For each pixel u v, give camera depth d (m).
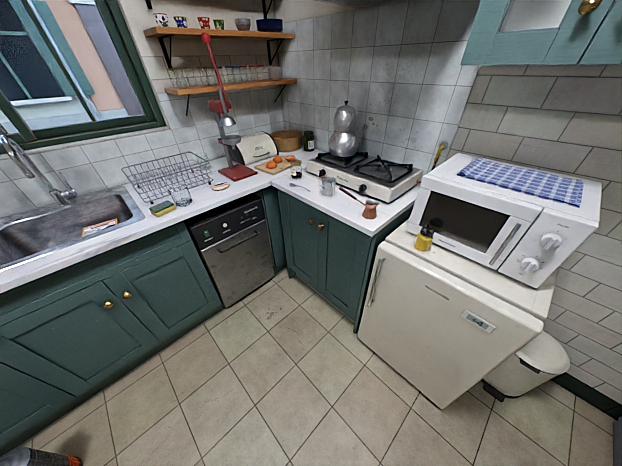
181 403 1.225
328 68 1.378
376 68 1.180
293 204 1.342
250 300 1.741
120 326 1.128
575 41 0.549
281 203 1.425
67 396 1.092
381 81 1.191
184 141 1.447
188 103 1.289
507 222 0.699
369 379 1.295
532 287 0.747
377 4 1.058
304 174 1.376
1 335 0.823
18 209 1.086
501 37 0.631
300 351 1.428
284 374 1.326
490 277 0.785
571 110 0.789
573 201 0.643
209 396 1.248
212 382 1.302
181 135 1.420
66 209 1.123
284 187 1.244
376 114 1.292
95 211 1.202
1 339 0.828
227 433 1.122
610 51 0.521
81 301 0.953
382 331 1.205
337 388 1.263
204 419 1.168
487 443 1.070
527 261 0.689
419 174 1.159
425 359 1.052
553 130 0.841
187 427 1.144
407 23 1.002
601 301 0.962
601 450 1.042
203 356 1.418
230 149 1.547
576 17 0.533
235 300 1.670
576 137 0.809
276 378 1.310
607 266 0.901
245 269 1.554
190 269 1.263
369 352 1.413
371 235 0.926
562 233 0.618
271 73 1.530
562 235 0.620
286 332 1.530
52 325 0.925
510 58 0.636
